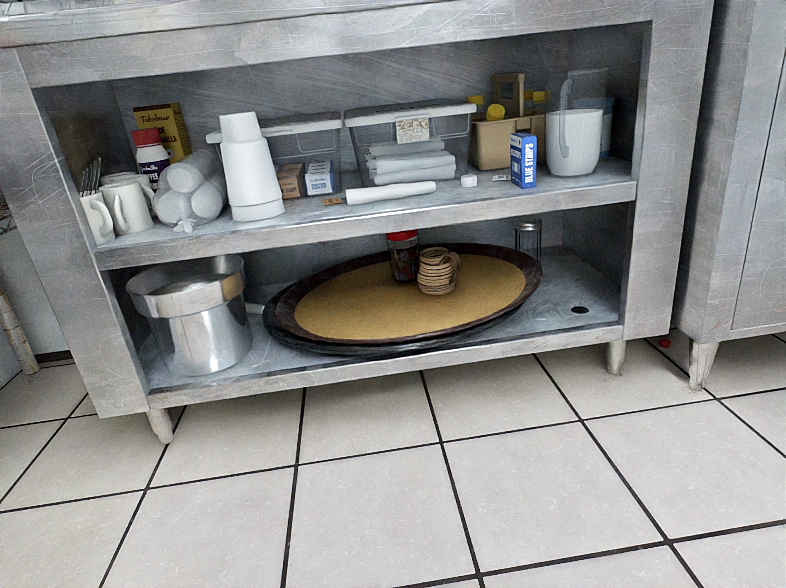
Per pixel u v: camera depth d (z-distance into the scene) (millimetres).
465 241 1547
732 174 883
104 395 1009
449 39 821
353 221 927
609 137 1168
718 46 864
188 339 1022
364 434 1101
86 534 923
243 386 1041
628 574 745
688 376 1173
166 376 1087
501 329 1123
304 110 1346
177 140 1272
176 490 1003
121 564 855
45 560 879
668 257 1025
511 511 871
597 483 908
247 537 879
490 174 1161
